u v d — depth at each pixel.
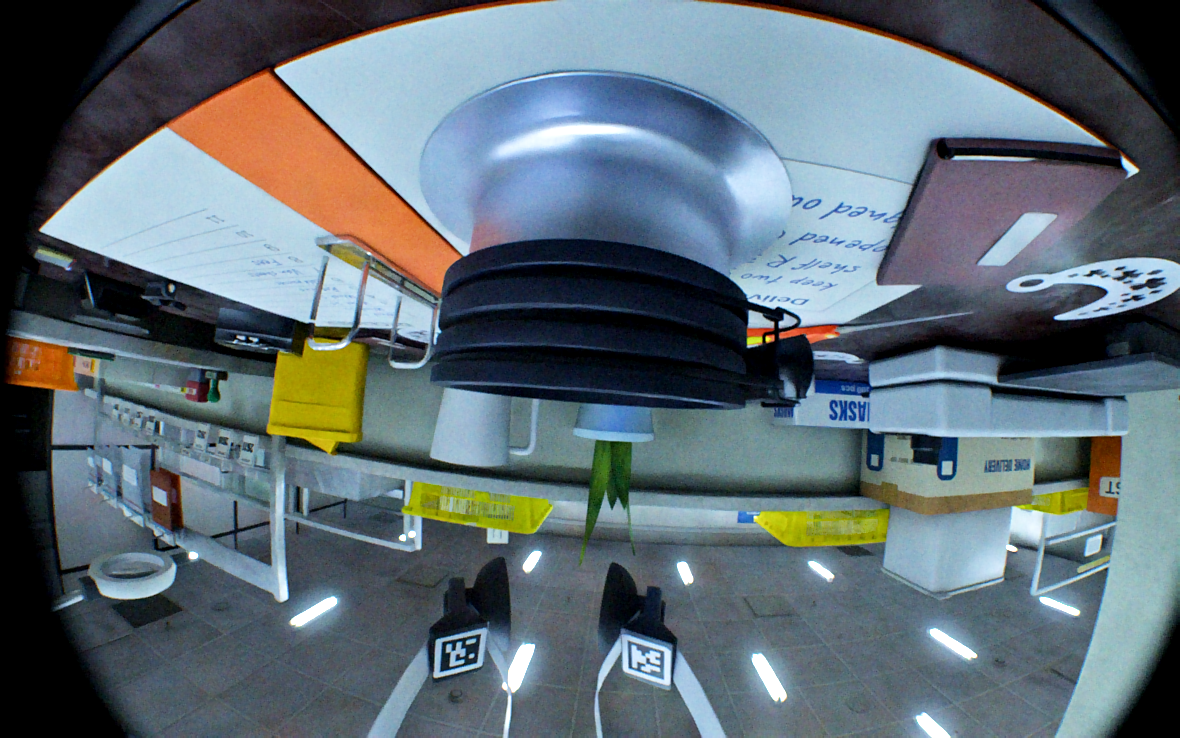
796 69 0.064
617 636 0.127
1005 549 0.482
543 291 0.082
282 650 1.977
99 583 0.233
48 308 0.208
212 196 0.105
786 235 0.139
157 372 0.533
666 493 0.671
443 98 0.079
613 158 0.093
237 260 0.177
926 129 0.070
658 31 0.060
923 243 0.111
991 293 0.160
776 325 0.103
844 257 0.150
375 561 4.043
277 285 0.232
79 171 0.059
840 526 0.714
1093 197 0.057
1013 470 0.477
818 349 0.356
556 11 0.056
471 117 0.085
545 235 0.091
